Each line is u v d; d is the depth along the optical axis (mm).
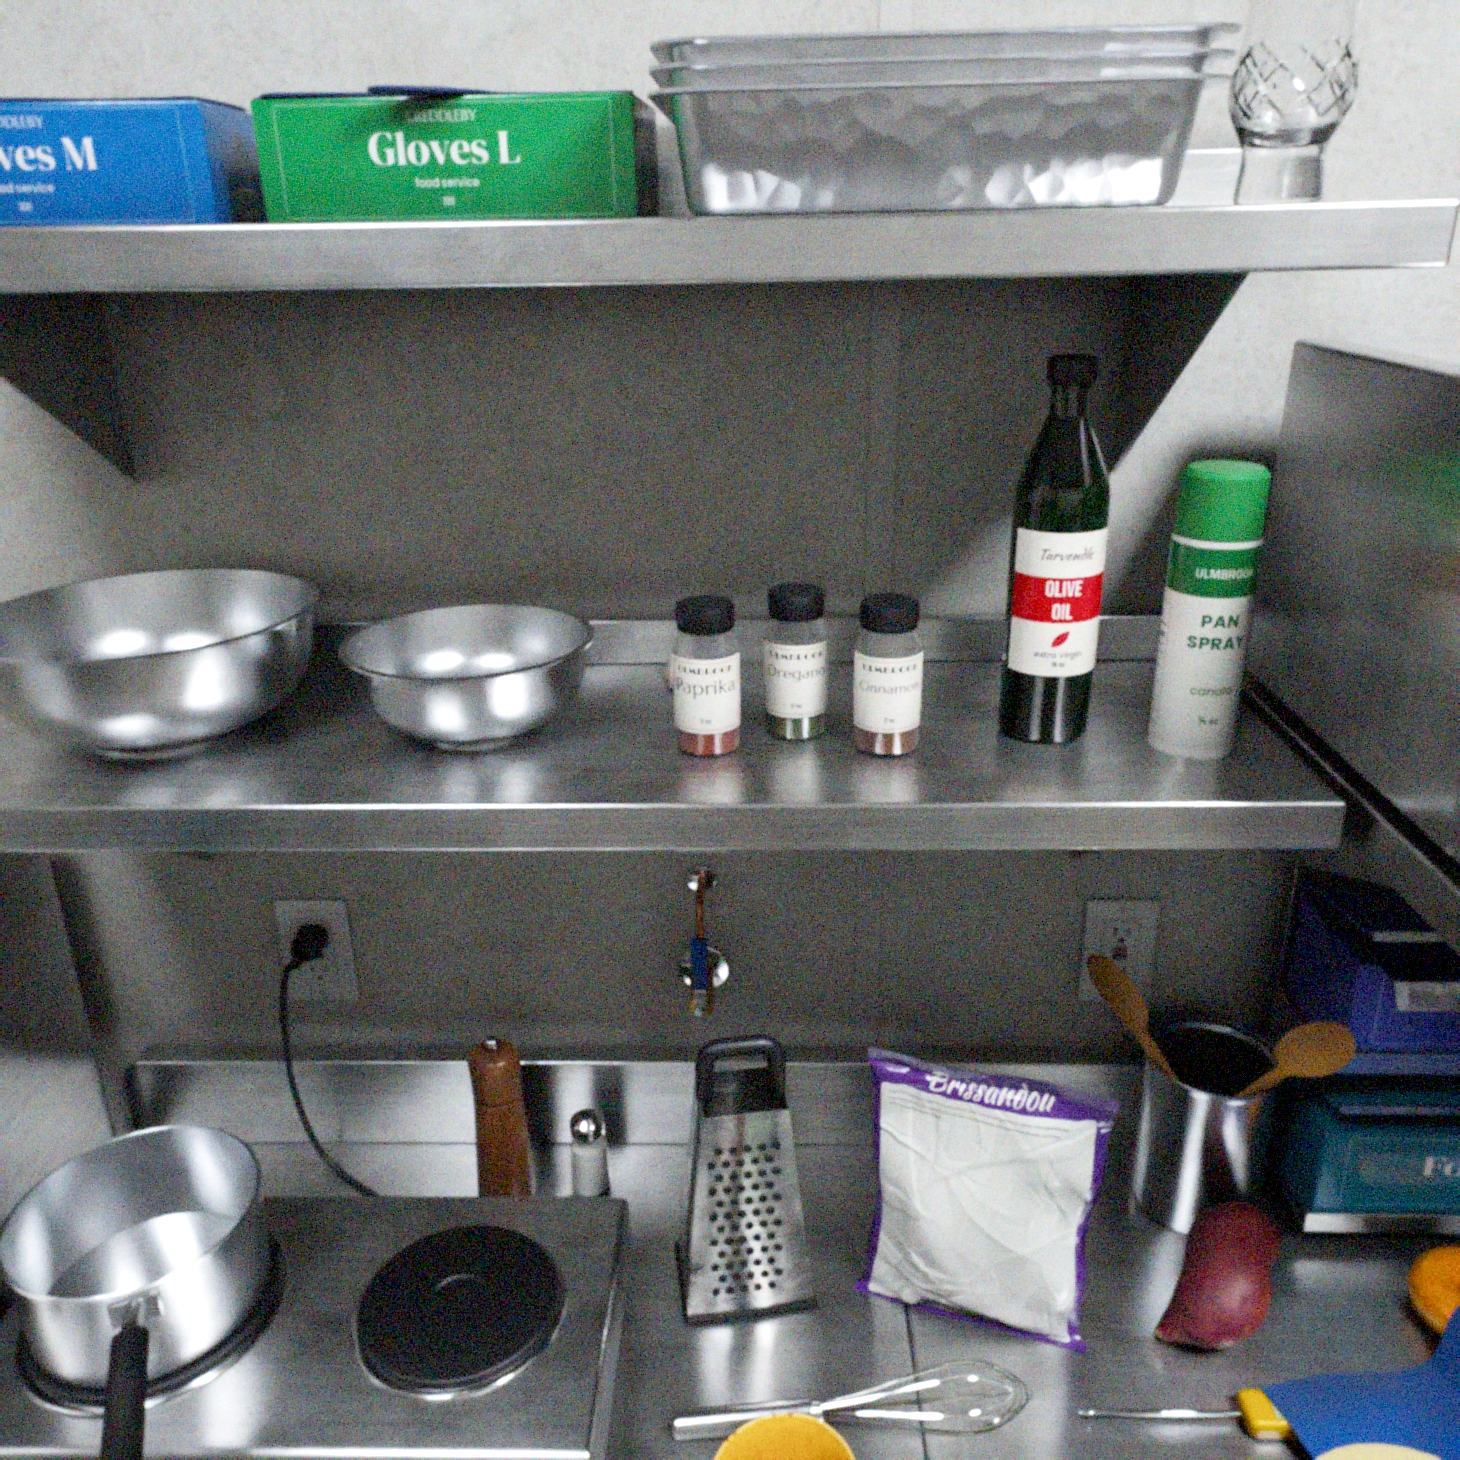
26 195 784
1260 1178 1134
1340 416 843
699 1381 1009
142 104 765
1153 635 1071
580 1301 987
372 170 773
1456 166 944
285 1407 904
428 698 862
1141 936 1193
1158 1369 1013
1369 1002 1035
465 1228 1046
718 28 924
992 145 702
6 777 888
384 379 1025
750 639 1082
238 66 943
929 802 823
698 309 997
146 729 861
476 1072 1131
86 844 851
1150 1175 1154
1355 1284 1091
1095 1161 971
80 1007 1191
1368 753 806
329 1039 1269
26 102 766
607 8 921
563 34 928
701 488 1050
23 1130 1101
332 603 1097
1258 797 821
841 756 896
